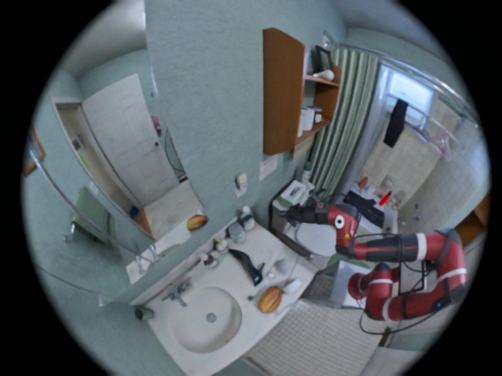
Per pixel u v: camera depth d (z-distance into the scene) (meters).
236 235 0.668
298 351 0.665
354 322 0.762
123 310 0.278
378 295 0.313
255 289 0.564
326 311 0.939
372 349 0.416
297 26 0.311
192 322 0.489
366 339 0.551
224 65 0.282
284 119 0.465
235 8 0.155
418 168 0.839
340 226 0.417
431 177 0.673
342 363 0.428
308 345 0.698
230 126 0.435
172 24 0.114
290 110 0.423
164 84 0.209
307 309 0.992
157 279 0.486
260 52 0.322
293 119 0.439
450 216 0.293
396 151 1.011
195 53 0.207
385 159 1.176
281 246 0.725
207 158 0.435
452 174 0.329
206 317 0.528
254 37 0.267
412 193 1.010
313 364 0.515
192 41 0.178
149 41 0.113
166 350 0.265
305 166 0.997
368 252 0.308
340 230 0.421
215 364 0.264
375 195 1.480
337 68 0.525
